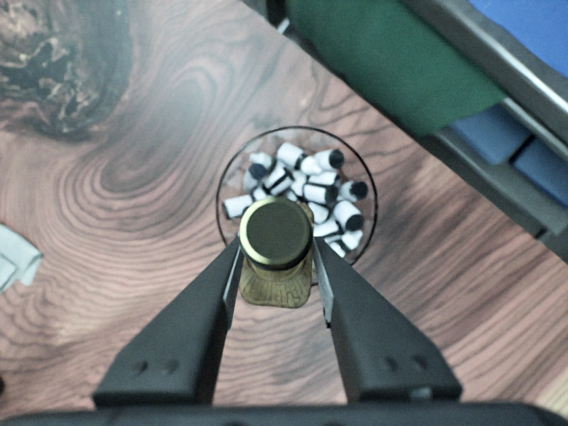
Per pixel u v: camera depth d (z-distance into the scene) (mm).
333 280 104
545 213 966
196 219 473
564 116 352
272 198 105
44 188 488
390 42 538
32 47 464
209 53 444
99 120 468
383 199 447
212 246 476
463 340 461
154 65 453
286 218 103
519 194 966
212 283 102
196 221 474
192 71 449
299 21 708
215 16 438
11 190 493
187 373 66
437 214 443
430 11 363
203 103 453
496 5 336
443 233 446
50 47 462
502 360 459
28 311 514
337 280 104
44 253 500
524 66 341
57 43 461
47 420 51
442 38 463
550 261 438
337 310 91
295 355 485
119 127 467
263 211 104
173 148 464
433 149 1208
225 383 500
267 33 435
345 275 107
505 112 910
